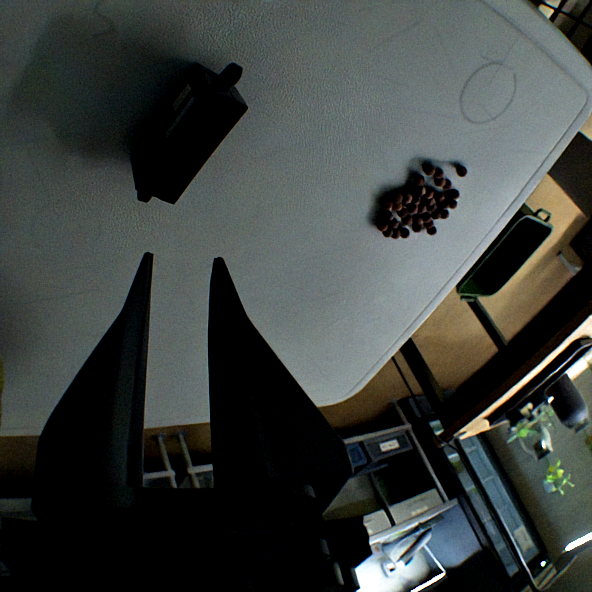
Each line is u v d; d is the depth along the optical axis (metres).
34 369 0.379
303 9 0.232
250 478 0.103
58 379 0.405
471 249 0.518
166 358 0.450
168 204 0.308
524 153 0.415
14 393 0.393
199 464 2.838
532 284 2.697
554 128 0.401
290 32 0.242
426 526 2.625
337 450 0.100
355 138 0.327
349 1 0.236
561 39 0.308
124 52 0.212
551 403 1.108
